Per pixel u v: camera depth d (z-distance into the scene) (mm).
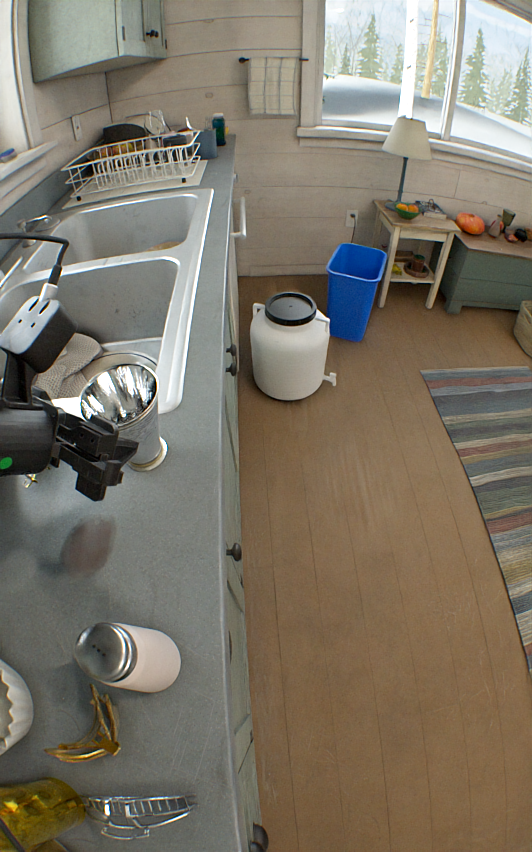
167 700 258
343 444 1524
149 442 361
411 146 1405
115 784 204
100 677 181
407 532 1294
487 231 1904
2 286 658
